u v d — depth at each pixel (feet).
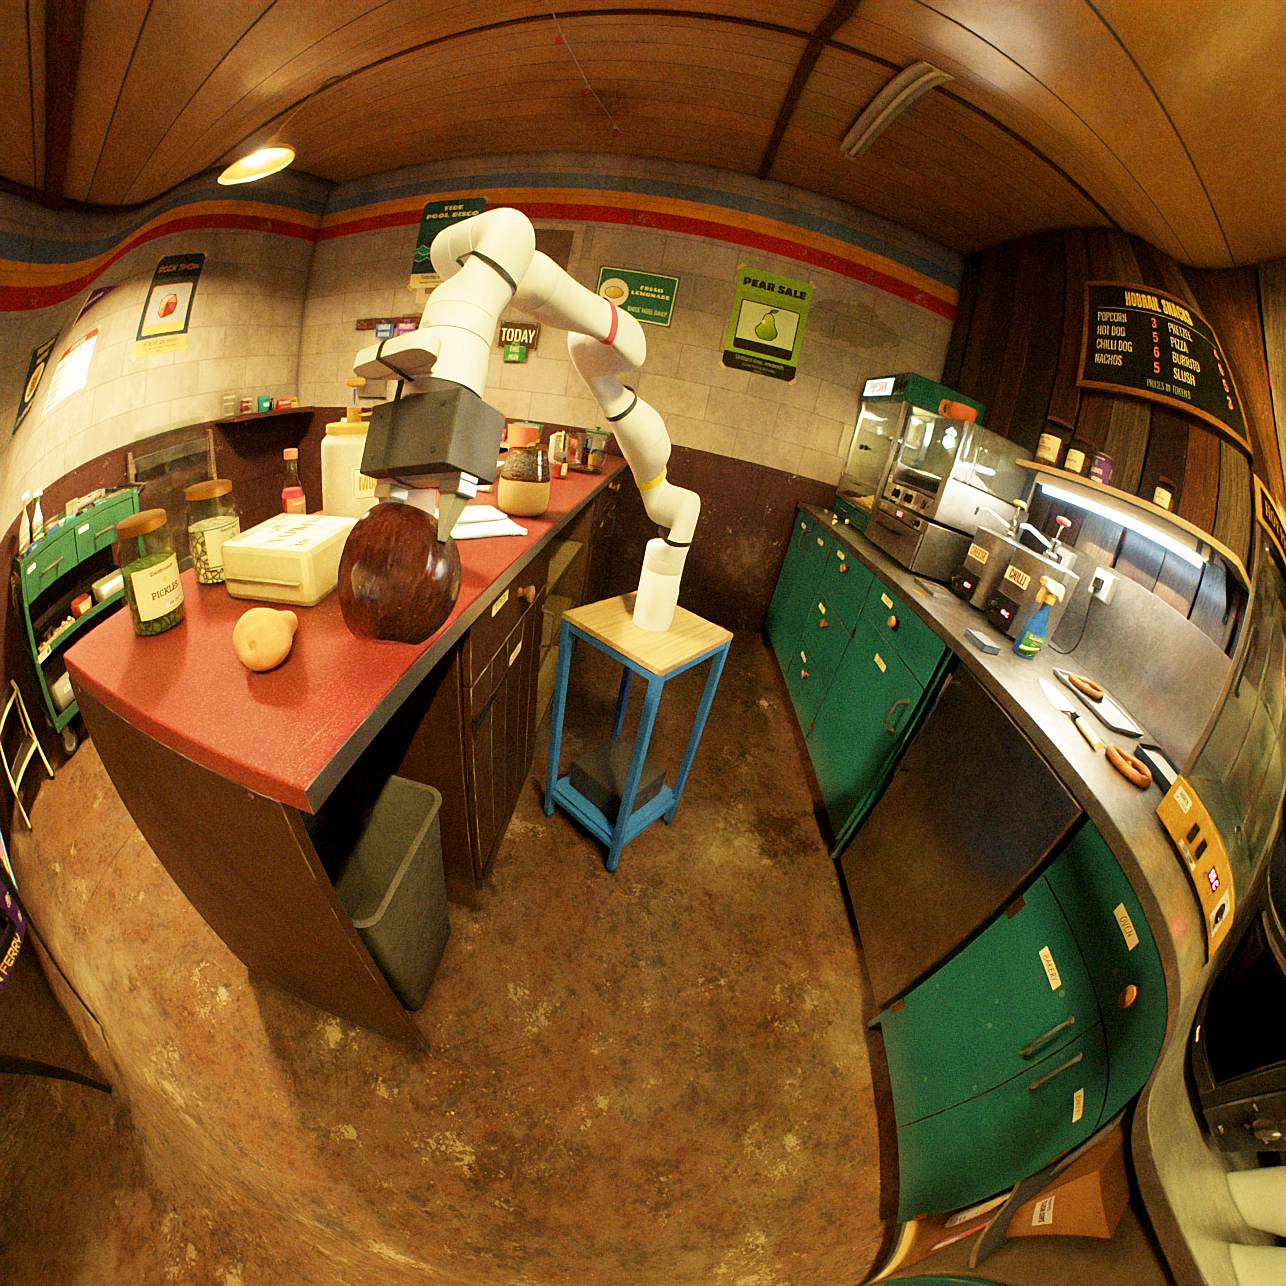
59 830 2.015
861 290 6.420
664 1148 2.170
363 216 5.956
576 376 7.743
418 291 6.940
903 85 1.365
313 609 1.760
